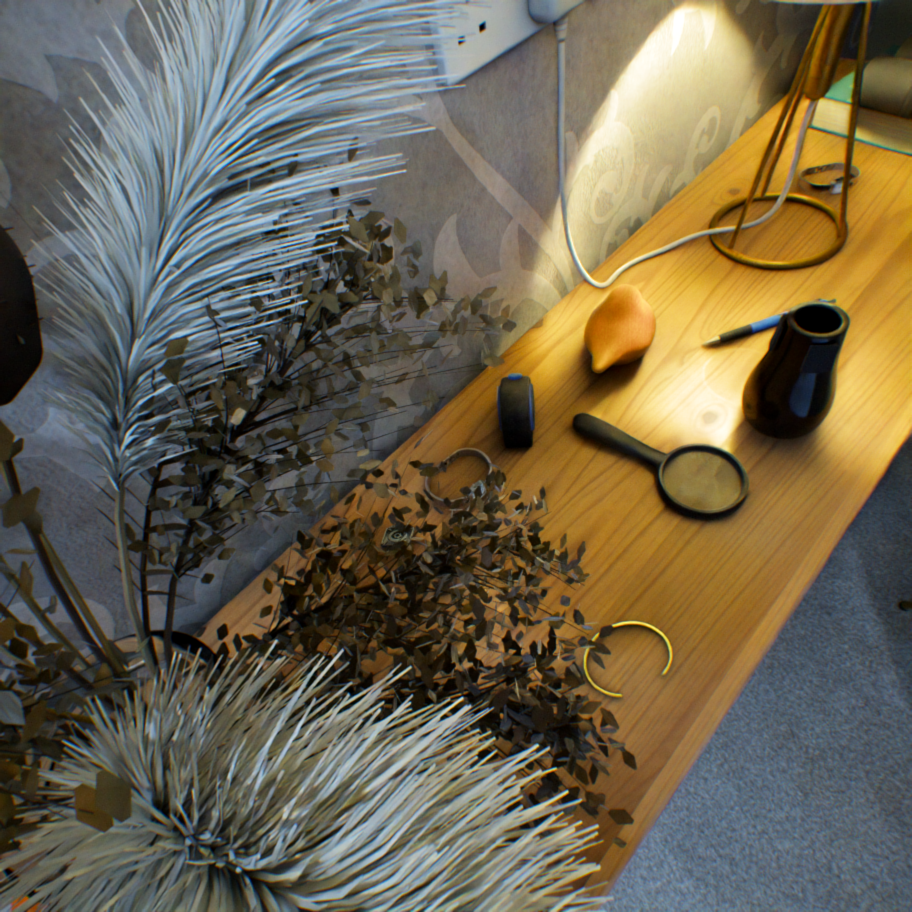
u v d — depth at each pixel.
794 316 0.431
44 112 0.277
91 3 0.270
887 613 1.045
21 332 0.140
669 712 0.393
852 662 1.009
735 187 0.721
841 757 0.932
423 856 0.096
